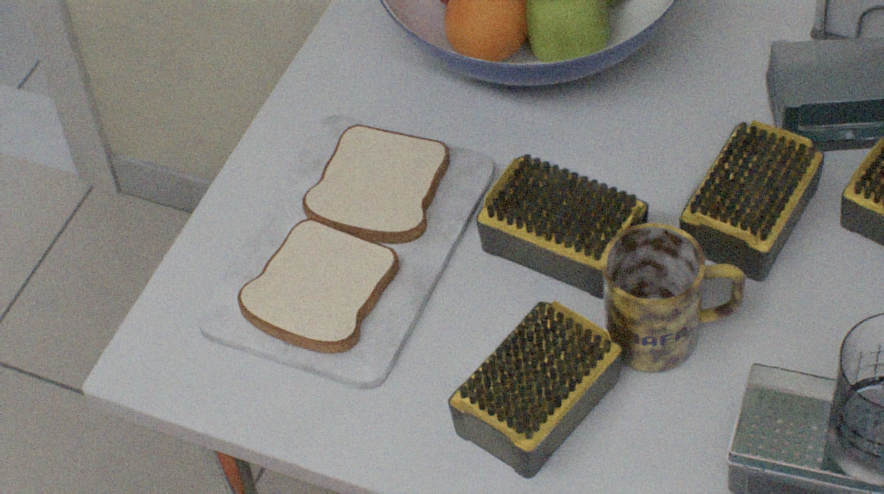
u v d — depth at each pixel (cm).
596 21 161.0
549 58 163.0
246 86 231.6
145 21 229.9
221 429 145.8
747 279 151.3
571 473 140.8
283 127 166.2
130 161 254.1
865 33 166.2
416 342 149.8
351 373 147.0
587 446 142.2
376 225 154.8
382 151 160.1
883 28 164.8
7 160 267.1
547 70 156.0
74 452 233.6
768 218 149.5
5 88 276.8
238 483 164.2
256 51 225.4
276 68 226.3
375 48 171.7
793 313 148.8
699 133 161.9
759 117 162.6
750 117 162.7
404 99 167.2
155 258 253.1
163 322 153.1
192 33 227.9
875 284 150.0
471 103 166.3
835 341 146.7
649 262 146.6
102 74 242.6
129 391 148.8
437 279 153.1
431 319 151.2
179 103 240.4
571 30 160.3
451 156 160.9
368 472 142.2
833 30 167.6
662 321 140.4
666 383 145.4
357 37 172.8
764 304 149.6
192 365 150.0
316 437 144.7
